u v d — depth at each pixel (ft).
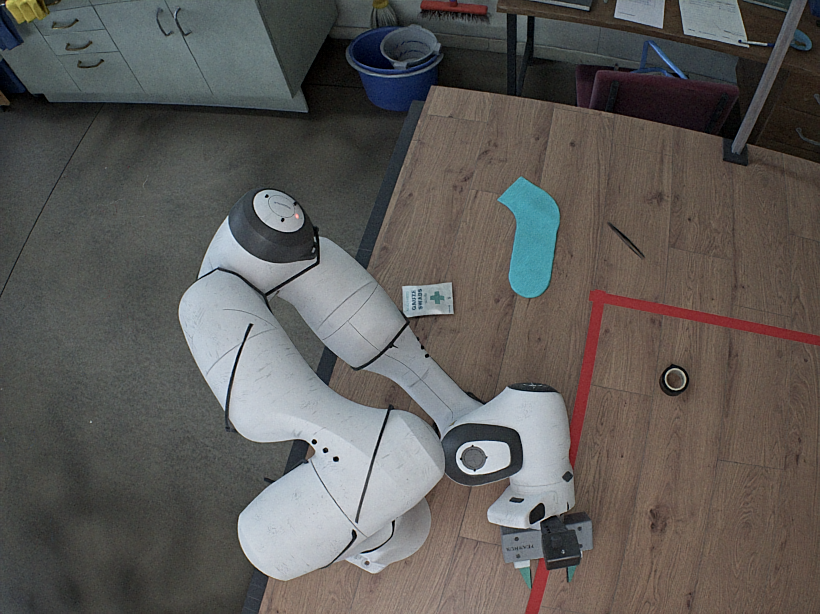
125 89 8.308
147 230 7.740
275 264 2.355
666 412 3.185
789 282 3.420
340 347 2.589
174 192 7.967
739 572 2.730
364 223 7.374
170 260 7.476
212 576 5.705
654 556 2.850
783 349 3.241
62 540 5.963
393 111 8.125
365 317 2.552
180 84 7.949
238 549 5.821
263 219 2.259
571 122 4.121
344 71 8.595
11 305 7.514
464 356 3.467
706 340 3.334
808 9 5.152
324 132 8.095
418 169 4.068
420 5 7.665
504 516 2.429
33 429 6.629
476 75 8.277
